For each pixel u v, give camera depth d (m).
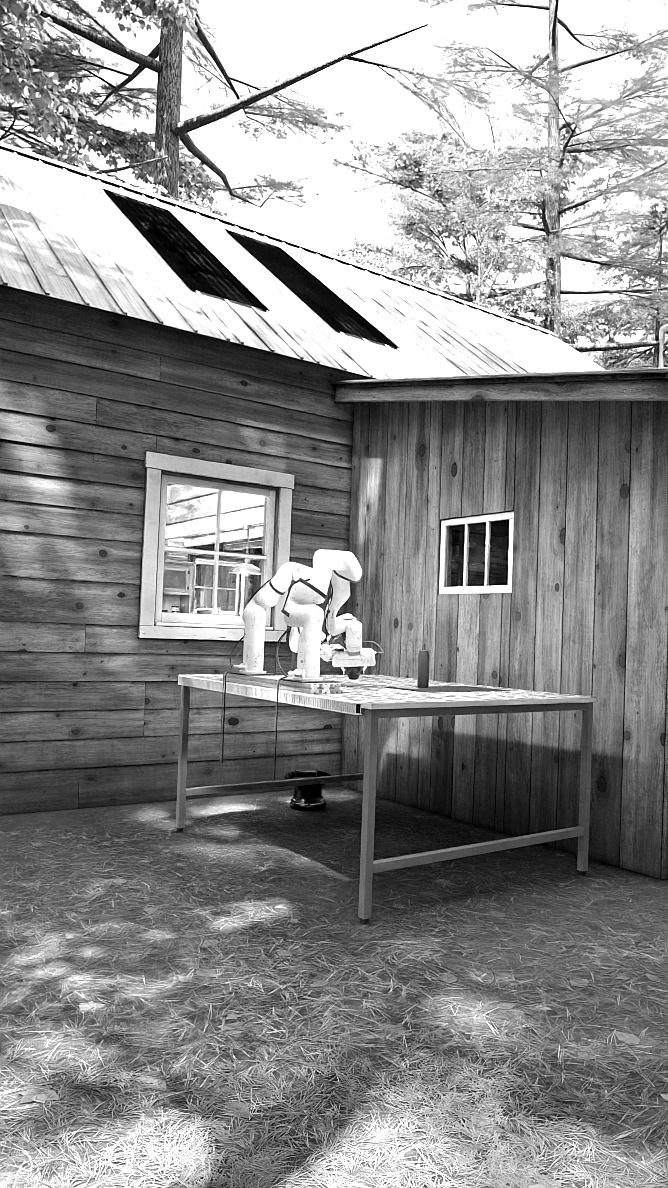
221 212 13.561
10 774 4.526
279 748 5.497
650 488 3.877
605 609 4.050
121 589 4.892
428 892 3.442
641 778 3.839
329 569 3.596
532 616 4.426
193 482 5.168
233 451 5.319
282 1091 1.905
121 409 4.895
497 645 4.622
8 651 4.526
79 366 4.755
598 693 4.059
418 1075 1.996
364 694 3.458
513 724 4.497
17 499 4.550
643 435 3.921
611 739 3.984
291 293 6.971
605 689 4.027
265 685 3.670
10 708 4.523
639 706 3.868
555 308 19.221
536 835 3.590
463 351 7.872
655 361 21.785
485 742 4.659
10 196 5.971
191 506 8.382
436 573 5.061
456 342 8.108
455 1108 1.858
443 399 4.843
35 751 4.602
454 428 4.993
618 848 3.919
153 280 5.579
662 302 19.626
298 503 5.590
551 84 19.947
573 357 10.467
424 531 5.170
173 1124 1.757
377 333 6.922
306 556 5.623
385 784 5.358
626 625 3.952
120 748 4.881
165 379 5.049
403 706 3.134
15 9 10.509
